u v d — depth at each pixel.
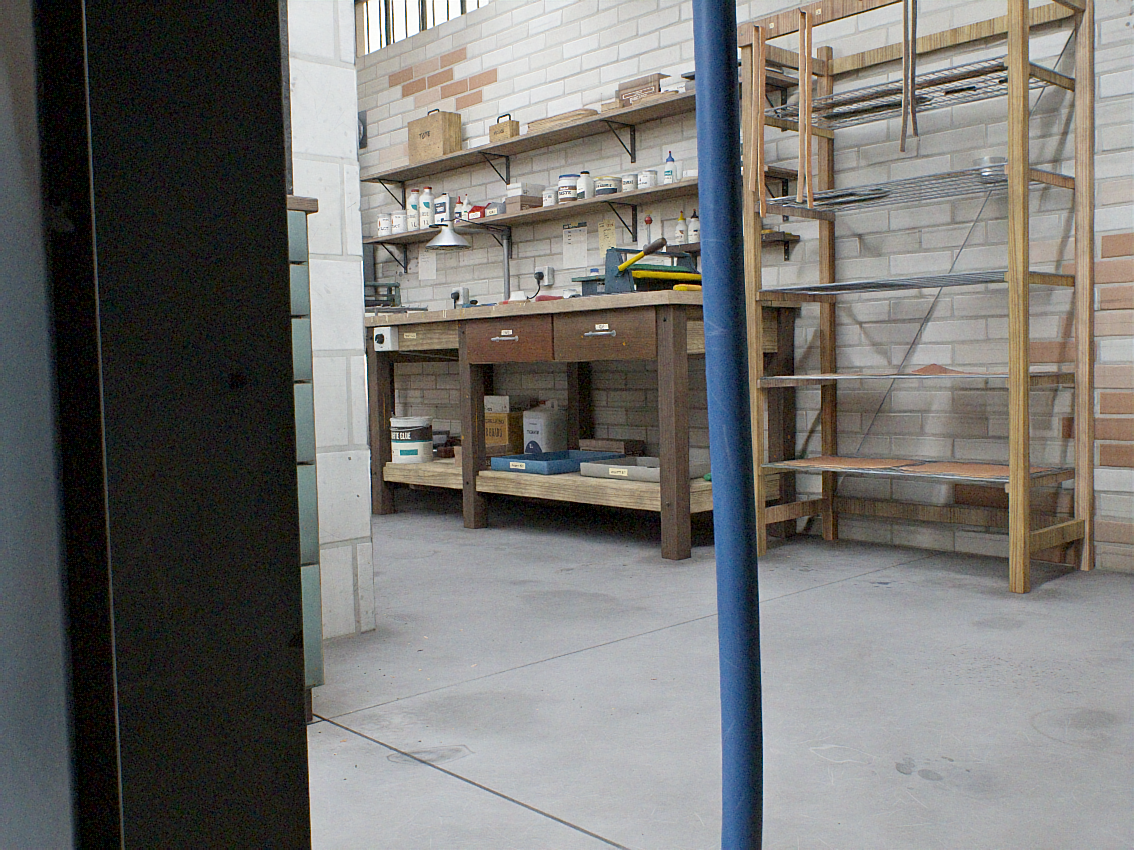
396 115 5.692
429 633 2.623
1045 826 1.473
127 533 0.121
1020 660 2.270
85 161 0.083
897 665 2.256
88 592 0.084
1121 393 3.125
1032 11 3.215
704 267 0.240
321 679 1.946
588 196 4.496
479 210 5.044
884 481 3.701
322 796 1.637
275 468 0.133
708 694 2.091
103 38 0.118
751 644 0.245
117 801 0.086
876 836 1.455
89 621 0.084
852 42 3.699
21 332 0.086
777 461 3.892
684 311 3.493
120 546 0.121
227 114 0.128
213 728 0.129
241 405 0.130
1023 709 1.958
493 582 3.221
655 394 4.451
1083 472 3.169
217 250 0.128
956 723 1.893
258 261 0.131
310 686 1.953
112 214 0.119
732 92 0.235
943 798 1.574
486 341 4.137
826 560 3.441
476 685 2.187
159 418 0.124
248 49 0.130
